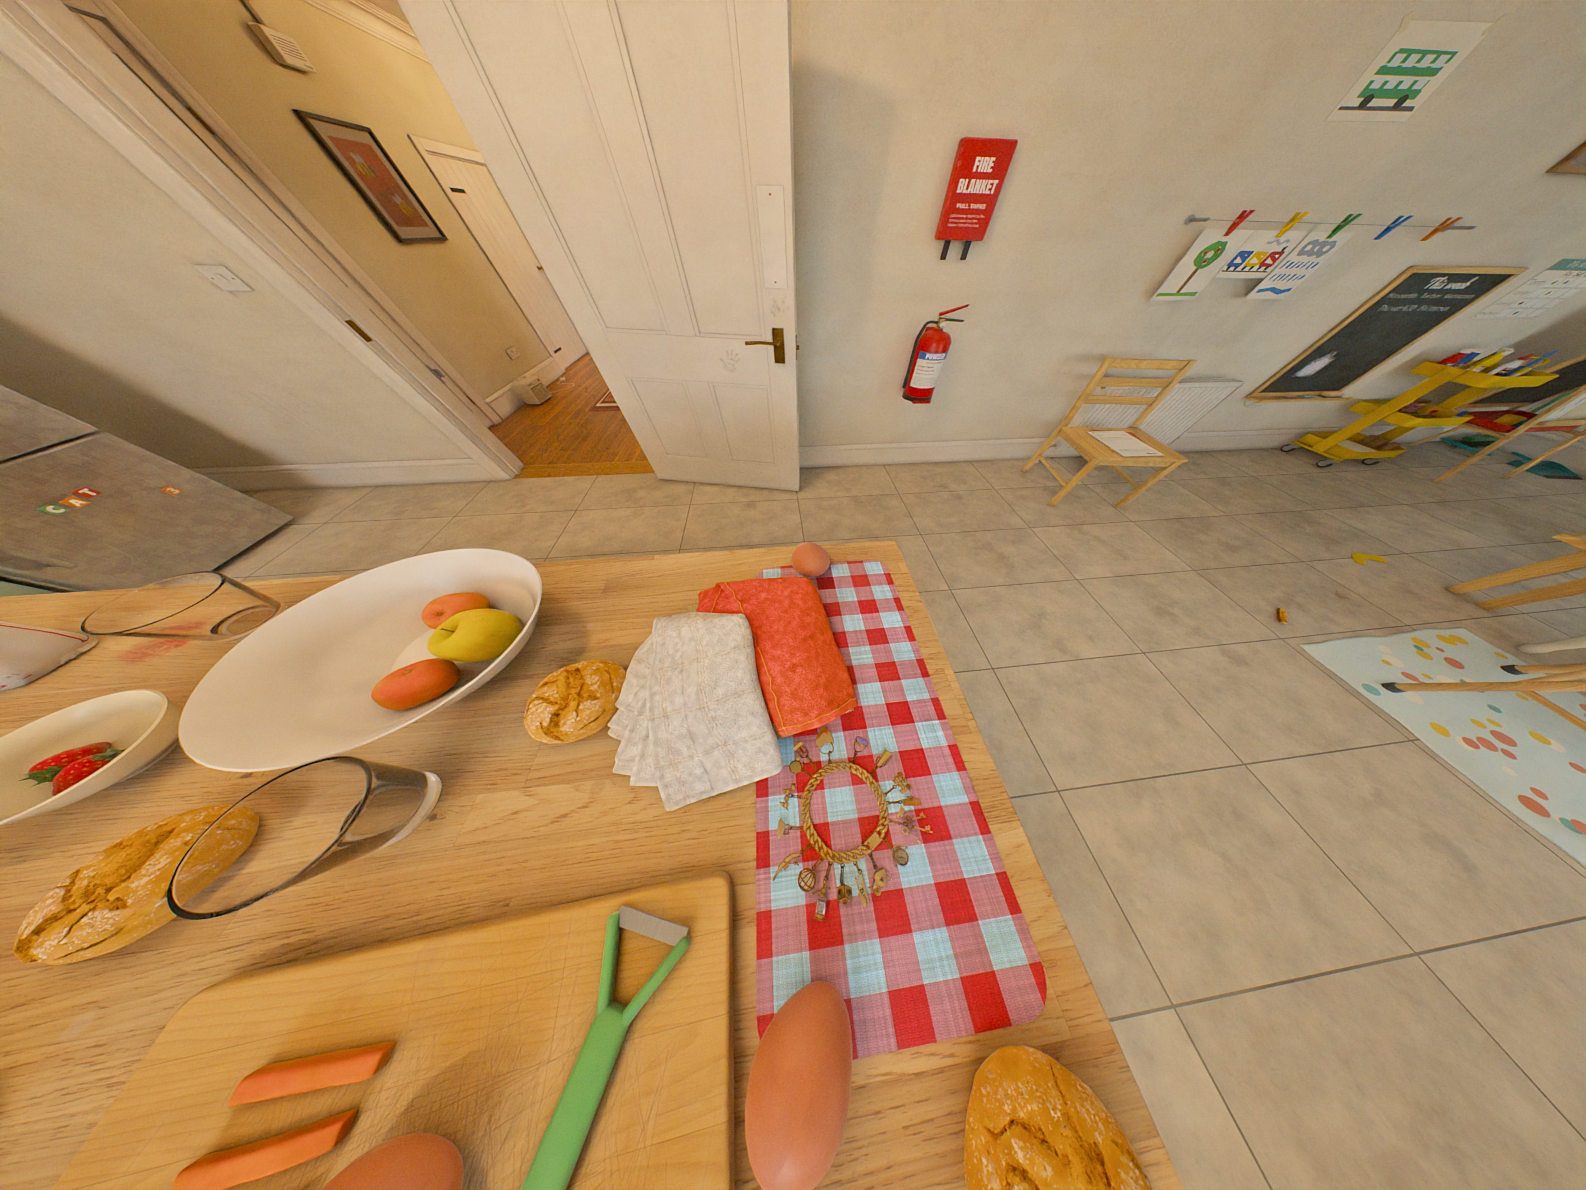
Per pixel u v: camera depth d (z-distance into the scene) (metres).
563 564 0.552
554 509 1.862
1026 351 1.711
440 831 0.310
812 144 1.047
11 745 0.319
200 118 1.336
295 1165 0.191
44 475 1.141
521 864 0.295
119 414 1.521
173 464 1.387
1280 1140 0.599
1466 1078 0.647
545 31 0.761
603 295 1.224
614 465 2.202
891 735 0.374
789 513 1.875
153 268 1.132
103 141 0.913
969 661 1.253
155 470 1.345
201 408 1.536
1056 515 1.908
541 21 0.751
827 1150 0.184
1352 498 2.090
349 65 1.871
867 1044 0.232
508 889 0.284
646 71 0.791
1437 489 2.185
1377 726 1.112
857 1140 0.209
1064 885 0.828
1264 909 0.804
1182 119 1.082
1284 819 0.930
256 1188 0.186
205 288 1.189
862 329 1.537
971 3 0.871
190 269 1.144
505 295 2.851
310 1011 0.228
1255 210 1.307
